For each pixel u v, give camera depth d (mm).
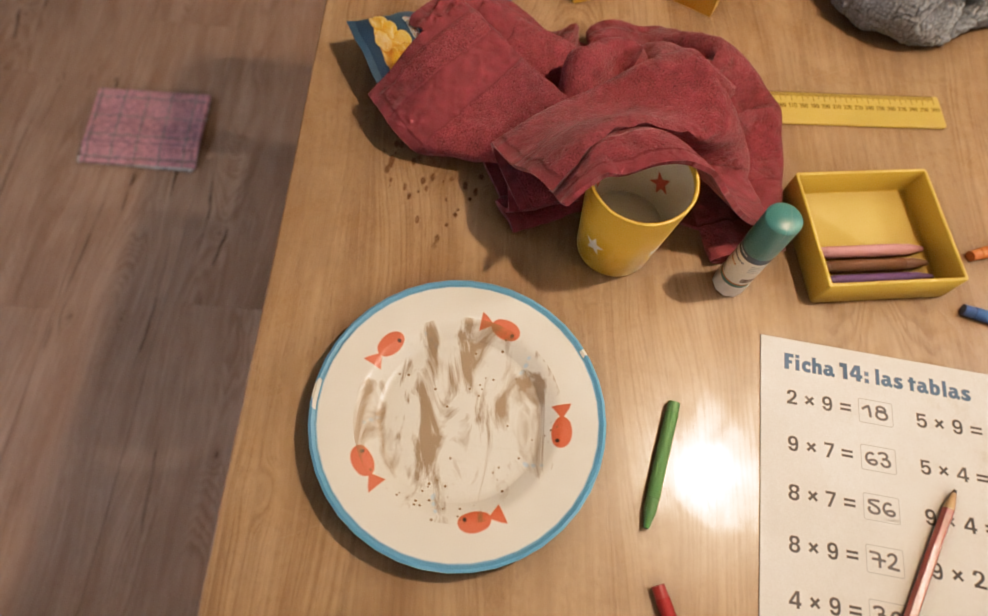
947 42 653
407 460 460
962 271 519
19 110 1446
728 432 488
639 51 538
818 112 606
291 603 427
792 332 523
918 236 561
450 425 471
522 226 538
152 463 1182
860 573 455
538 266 531
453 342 495
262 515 446
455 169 562
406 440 465
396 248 530
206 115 1460
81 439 1190
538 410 479
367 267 522
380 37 565
